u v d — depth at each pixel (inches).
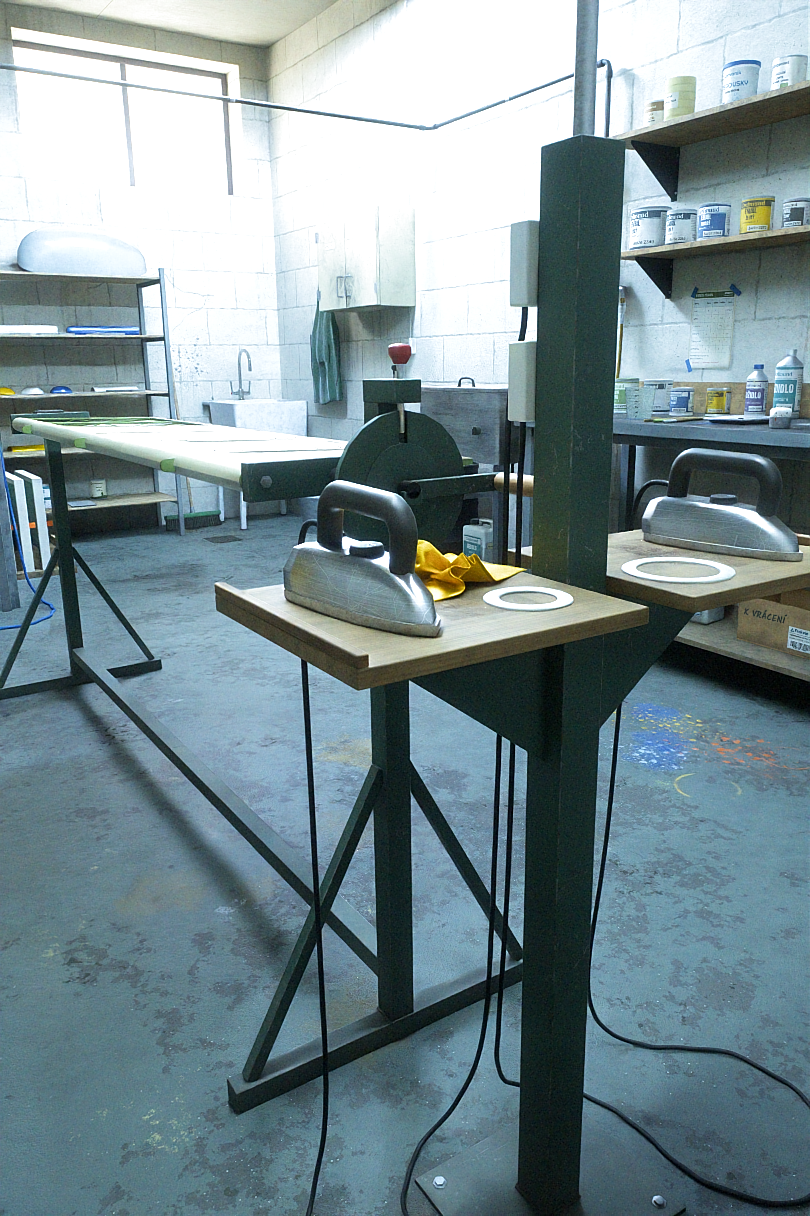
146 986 66.64
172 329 249.11
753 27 127.51
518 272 37.55
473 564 37.61
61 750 107.85
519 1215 48.06
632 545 46.30
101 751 107.41
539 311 37.55
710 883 78.66
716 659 137.00
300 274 249.21
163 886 79.40
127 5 214.13
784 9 123.37
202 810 92.84
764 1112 54.74
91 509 247.62
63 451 225.42
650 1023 62.21
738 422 116.95
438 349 201.37
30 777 100.87
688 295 143.62
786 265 128.90
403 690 54.87
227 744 108.88
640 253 138.44
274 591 37.99
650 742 107.65
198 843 86.45
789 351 124.49
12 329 222.01
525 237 36.88
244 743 109.10
